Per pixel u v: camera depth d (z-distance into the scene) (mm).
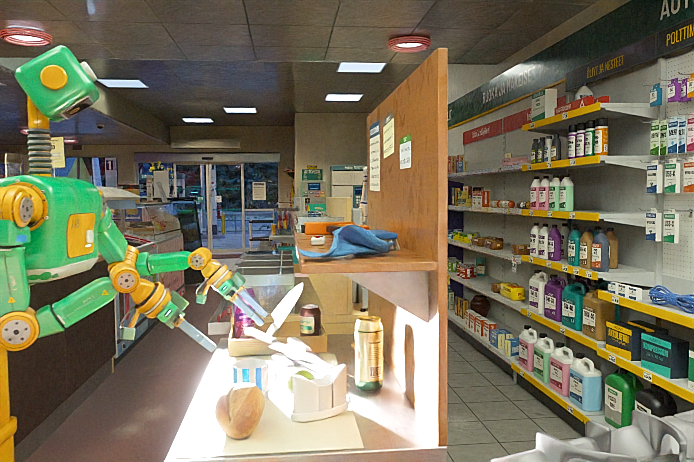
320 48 4832
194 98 9751
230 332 1785
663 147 2944
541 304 3838
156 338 5470
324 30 4309
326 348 1712
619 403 2882
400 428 1148
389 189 1513
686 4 2874
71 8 3757
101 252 1500
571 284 3484
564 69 4134
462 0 3675
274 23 4124
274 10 3836
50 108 1161
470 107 6231
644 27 3212
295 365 1579
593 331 3163
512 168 4351
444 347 1051
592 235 3251
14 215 1021
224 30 4285
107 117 8758
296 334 1909
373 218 1796
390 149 1485
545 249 3771
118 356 4519
